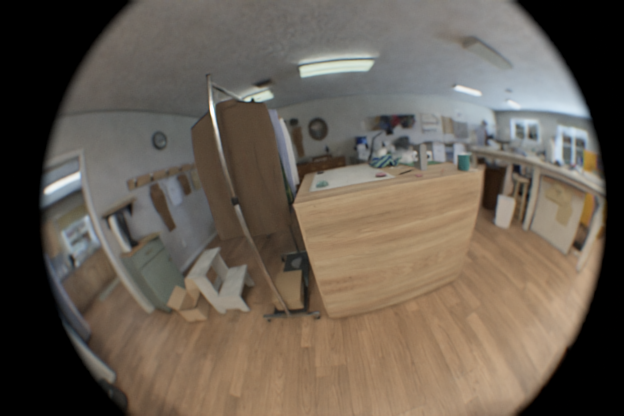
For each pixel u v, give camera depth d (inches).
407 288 35.83
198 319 38.50
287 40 45.30
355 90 136.28
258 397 17.69
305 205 26.16
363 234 28.67
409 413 10.25
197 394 13.25
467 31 20.20
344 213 26.97
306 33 42.47
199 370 20.84
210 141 24.95
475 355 14.79
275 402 17.00
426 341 25.01
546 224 23.22
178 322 35.85
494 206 61.29
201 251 89.45
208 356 26.26
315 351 30.26
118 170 31.18
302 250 74.84
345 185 30.77
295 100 141.14
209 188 28.25
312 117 157.63
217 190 28.64
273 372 24.80
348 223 27.70
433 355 20.88
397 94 147.39
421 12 21.52
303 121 158.86
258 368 25.55
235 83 71.31
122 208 34.30
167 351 22.44
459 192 26.40
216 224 31.55
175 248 67.49
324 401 17.45
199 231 92.88
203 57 35.10
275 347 31.91
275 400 17.51
